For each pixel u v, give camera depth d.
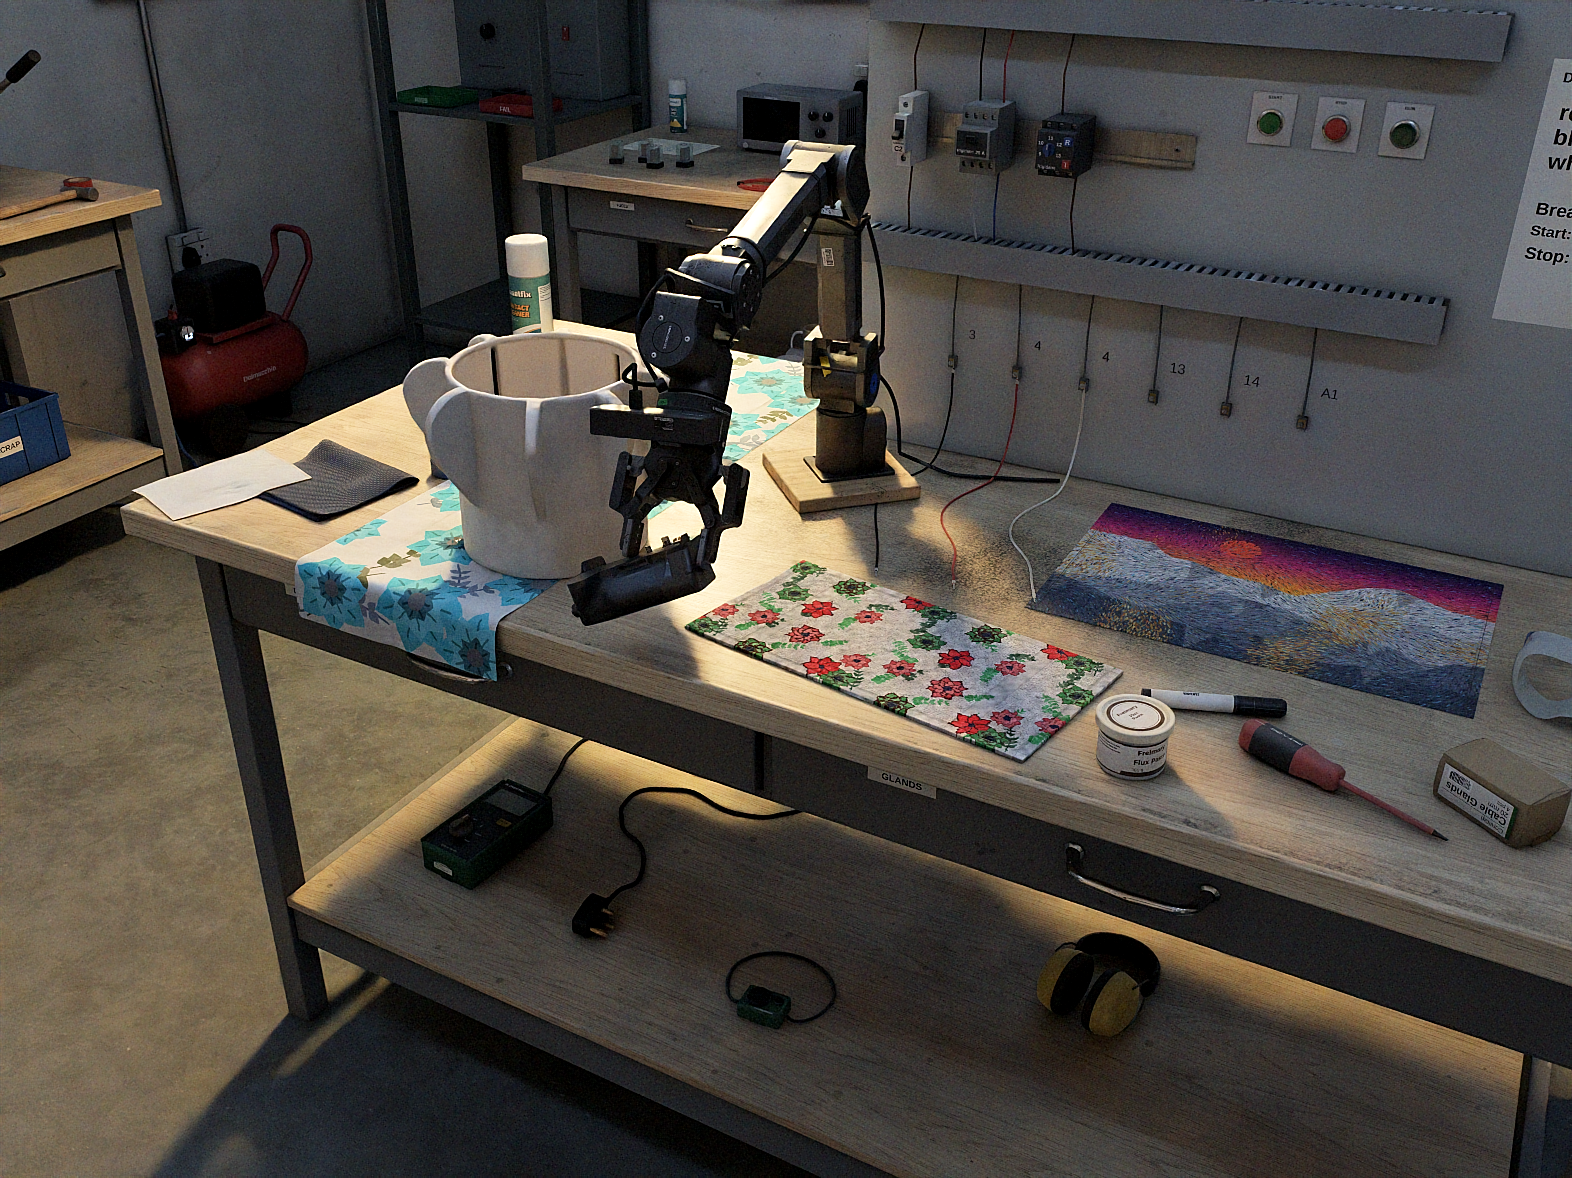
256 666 1.958
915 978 1.969
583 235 4.631
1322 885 1.191
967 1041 1.867
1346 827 1.238
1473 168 1.527
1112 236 1.745
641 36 4.185
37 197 3.305
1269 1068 1.827
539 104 3.877
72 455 3.588
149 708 3.016
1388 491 1.708
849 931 2.052
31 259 3.197
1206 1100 1.781
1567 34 1.438
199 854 2.590
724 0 4.059
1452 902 1.152
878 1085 1.802
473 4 4.233
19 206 3.143
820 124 3.783
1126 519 1.783
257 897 2.487
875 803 1.469
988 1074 1.818
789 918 2.076
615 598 1.413
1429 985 1.243
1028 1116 1.759
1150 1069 1.826
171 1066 2.149
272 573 1.712
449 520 1.777
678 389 1.420
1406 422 1.666
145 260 4.206
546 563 1.627
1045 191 1.763
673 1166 1.990
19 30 3.718
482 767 2.406
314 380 4.791
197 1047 2.182
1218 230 1.681
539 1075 2.135
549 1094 2.103
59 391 4.058
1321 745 1.348
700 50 4.159
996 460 1.947
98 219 3.257
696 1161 1.998
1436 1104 1.777
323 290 4.841
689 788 2.355
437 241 4.943
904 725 1.377
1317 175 1.604
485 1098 2.096
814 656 1.483
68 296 4.015
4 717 2.985
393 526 1.761
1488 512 1.662
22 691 3.074
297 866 2.122
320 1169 1.985
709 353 1.382
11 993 2.282
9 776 2.801
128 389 4.256
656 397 1.634
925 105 1.774
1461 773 1.242
